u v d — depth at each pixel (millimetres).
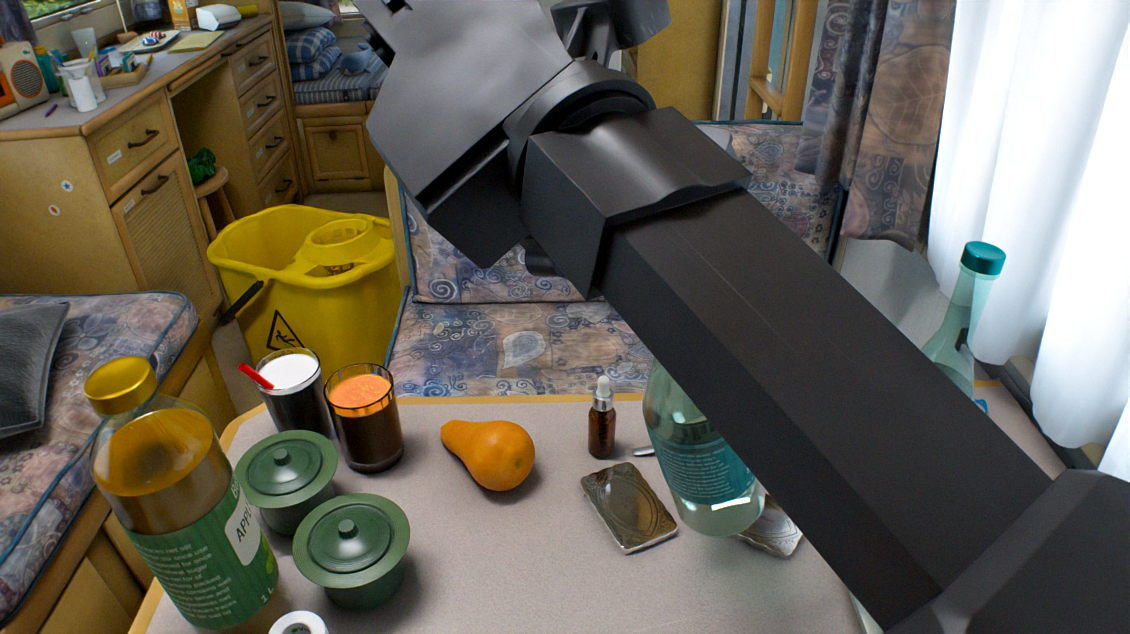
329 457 628
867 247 1250
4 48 1401
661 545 627
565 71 175
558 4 328
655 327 150
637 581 595
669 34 2291
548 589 588
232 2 2392
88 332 1290
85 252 1535
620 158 164
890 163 912
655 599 579
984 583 100
